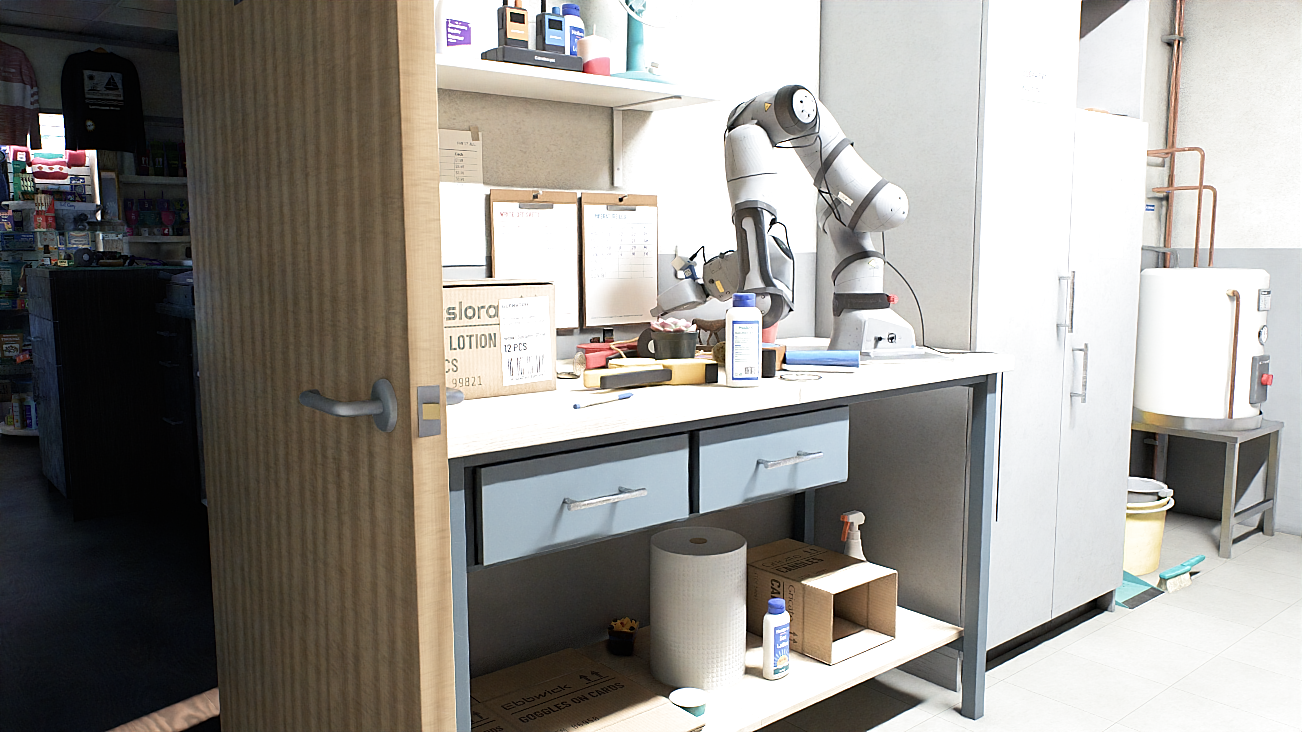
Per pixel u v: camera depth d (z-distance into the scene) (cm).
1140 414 384.4
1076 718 240.0
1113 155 277.5
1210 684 258.2
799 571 234.2
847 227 225.0
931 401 252.8
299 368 133.1
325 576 131.6
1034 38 245.5
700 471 171.7
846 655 226.7
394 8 101.4
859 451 272.3
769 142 202.8
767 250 197.7
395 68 102.3
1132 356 296.9
